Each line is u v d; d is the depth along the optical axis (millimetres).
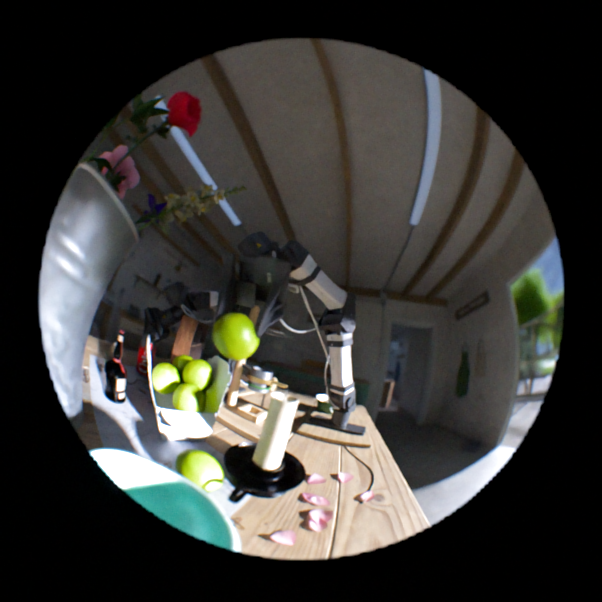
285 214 1667
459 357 1573
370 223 1532
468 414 777
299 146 871
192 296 420
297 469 141
